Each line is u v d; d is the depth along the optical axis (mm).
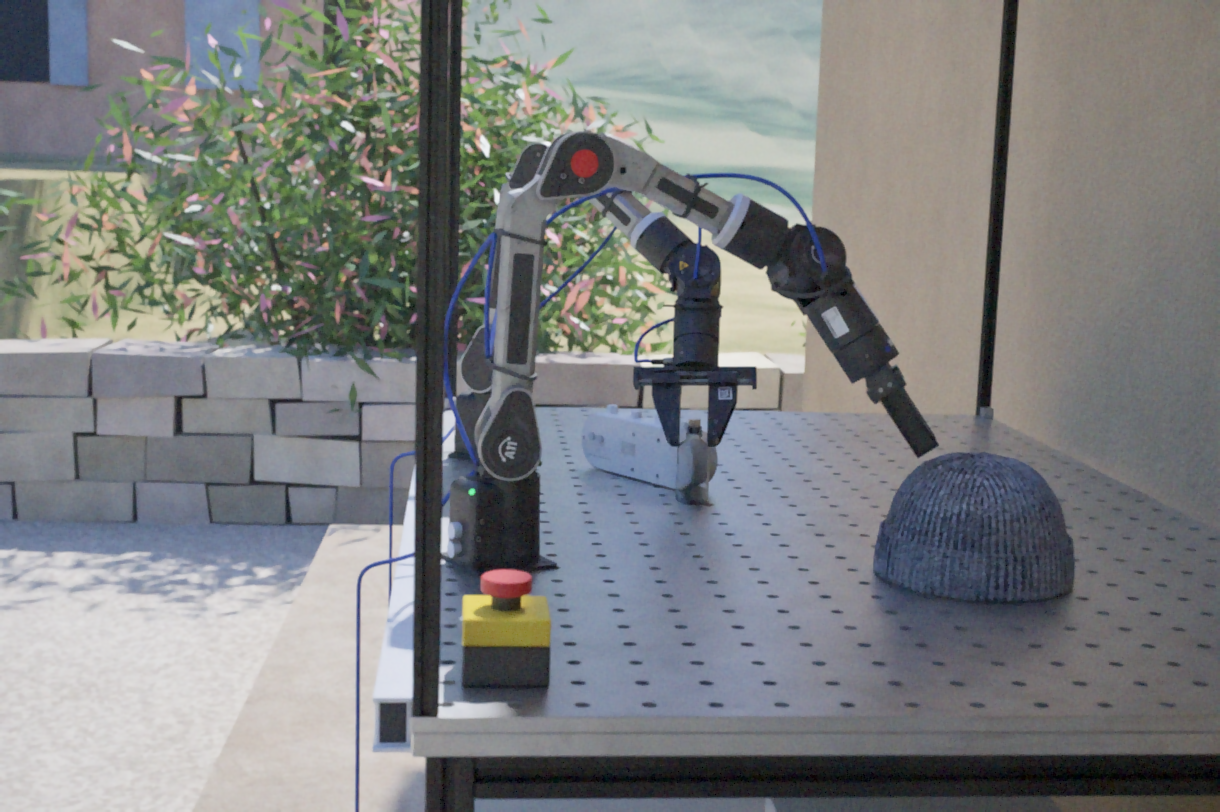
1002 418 2917
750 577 1576
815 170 4739
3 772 3376
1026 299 2797
